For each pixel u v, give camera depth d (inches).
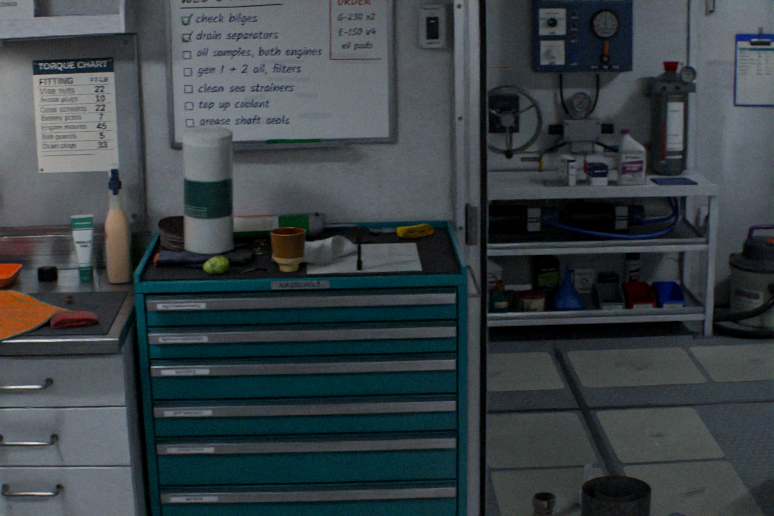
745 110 239.04
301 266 128.37
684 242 226.75
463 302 125.97
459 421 128.80
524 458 182.77
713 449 183.66
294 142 138.43
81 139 138.47
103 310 126.94
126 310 127.27
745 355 220.64
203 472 129.33
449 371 127.72
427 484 129.95
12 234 141.40
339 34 137.33
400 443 127.86
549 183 228.45
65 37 130.81
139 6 136.18
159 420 127.89
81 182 139.59
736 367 215.20
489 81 235.47
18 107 137.43
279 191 141.37
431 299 124.56
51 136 138.27
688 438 187.73
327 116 139.32
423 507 131.01
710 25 235.12
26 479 124.01
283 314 125.79
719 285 246.78
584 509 159.00
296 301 124.15
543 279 239.75
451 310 126.28
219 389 127.35
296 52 137.62
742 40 235.76
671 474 176.19
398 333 125.23
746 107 238.91
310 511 130.69
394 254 131.79
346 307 125.85
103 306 128.18
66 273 140.08
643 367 216.44
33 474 123.91
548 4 228.45
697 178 231.76
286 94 138.62
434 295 124.48
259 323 125.94
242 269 127.67
